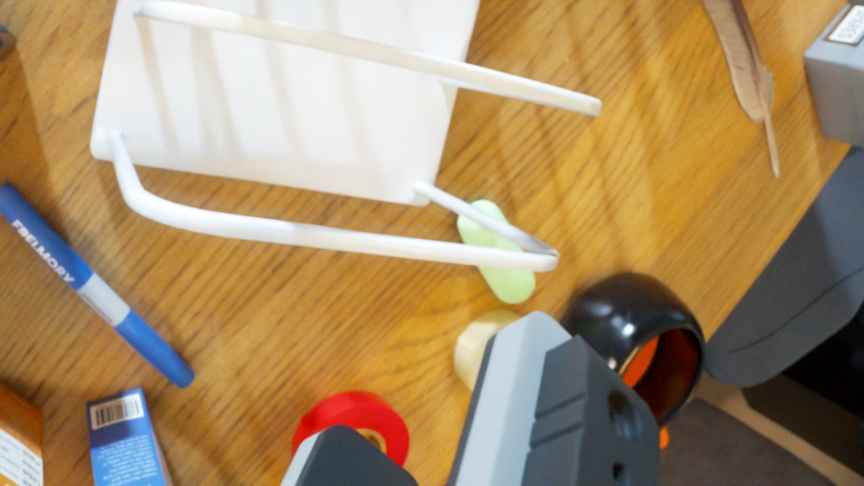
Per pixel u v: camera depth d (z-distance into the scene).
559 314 0.468
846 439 1.481
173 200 0.326
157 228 0.327
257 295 0.363
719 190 0.509
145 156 0.297
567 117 0.420
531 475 0.067
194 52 0.293
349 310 0.392
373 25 0.327
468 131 0.391
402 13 0.332
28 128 0.283
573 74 0.412
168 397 0.356
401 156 0.357
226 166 0.316
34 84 0.278
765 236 0.557
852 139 0.527
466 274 0.422
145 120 0.292
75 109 0.291
